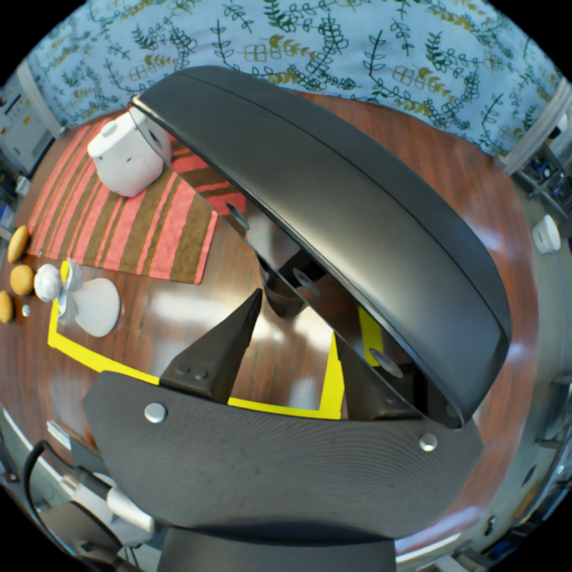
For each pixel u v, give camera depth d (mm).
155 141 69
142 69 275
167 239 276
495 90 187
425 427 52
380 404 68
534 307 270
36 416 199
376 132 335
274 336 256
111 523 99
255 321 140
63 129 338
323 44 241
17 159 949
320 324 260
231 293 266
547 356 1048
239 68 309
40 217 289
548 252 1285
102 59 187
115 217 284
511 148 301
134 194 286
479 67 155
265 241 56
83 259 268
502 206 316
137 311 258
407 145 331
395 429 52
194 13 160
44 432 193
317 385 245
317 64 289
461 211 304
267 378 246
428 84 267
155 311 259
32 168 1332
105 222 282
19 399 198
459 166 330
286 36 237
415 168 318
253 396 241
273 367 249
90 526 65
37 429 191
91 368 237
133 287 265
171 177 299
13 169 1004
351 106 351
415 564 586
